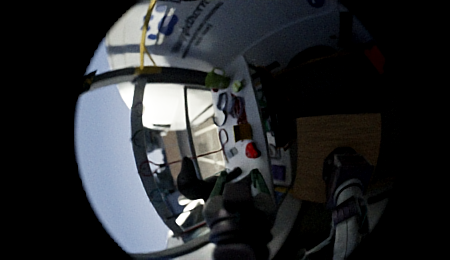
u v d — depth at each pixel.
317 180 0.384
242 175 0.696
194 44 0.490
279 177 0.961
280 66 0.980
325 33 0.283
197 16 0.248
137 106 0.360
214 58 0.726
